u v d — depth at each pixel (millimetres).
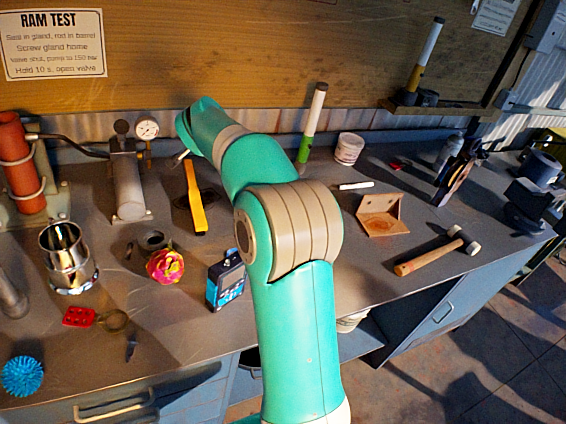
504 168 1784
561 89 1954
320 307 290
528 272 2096
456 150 1276
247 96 1026
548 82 1811
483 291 1430
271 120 1237
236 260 645
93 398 600
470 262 976
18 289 591
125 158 896
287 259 268
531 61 1504
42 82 758
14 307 564
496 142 2020
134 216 810
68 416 615
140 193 825
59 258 594
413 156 1423
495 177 1446
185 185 982
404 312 1376
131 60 818
